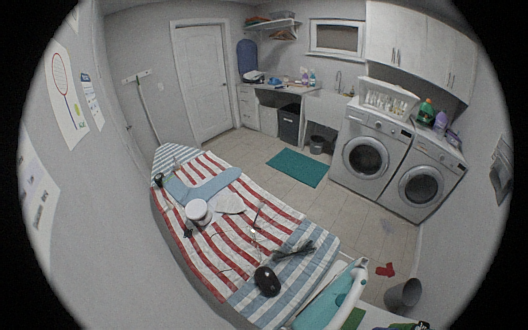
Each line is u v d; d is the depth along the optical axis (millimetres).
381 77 1338
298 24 1584
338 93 1842
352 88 1669
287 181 1802
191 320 173
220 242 429
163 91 1561
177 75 1586
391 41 813
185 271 435
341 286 259
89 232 107
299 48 1855
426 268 535
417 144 832
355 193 1581
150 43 1068
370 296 695
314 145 2066
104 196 226
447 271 278
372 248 1042
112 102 802
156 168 728
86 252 75
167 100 1667
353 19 1091
